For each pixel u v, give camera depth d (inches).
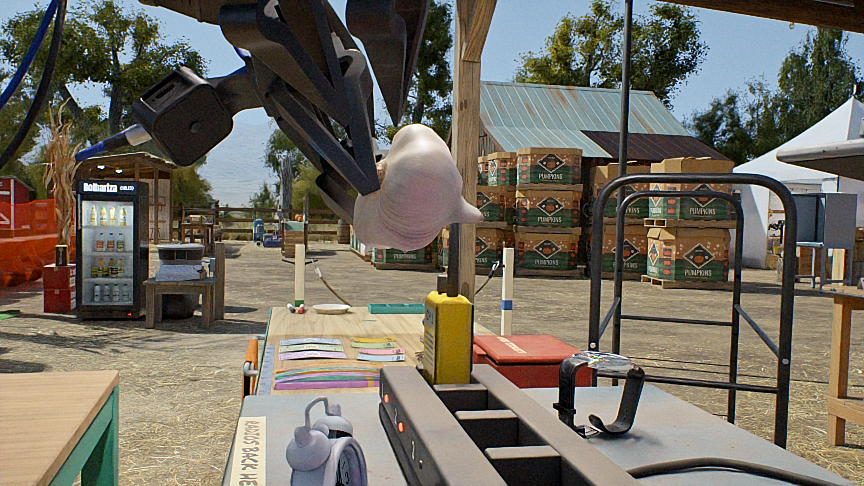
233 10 11.30
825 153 16.49
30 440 22.96
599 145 709.25
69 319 271.87
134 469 118.24
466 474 15.10
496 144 691.47
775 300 401.95
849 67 1430.91
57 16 20.59
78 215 262.50
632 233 511.38
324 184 16.90
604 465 15.87
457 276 23.52
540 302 364.33
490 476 15.02
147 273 286.67
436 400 21.06
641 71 1780.21
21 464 20.82
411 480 18.67
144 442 131.94
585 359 23.50
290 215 981.46
